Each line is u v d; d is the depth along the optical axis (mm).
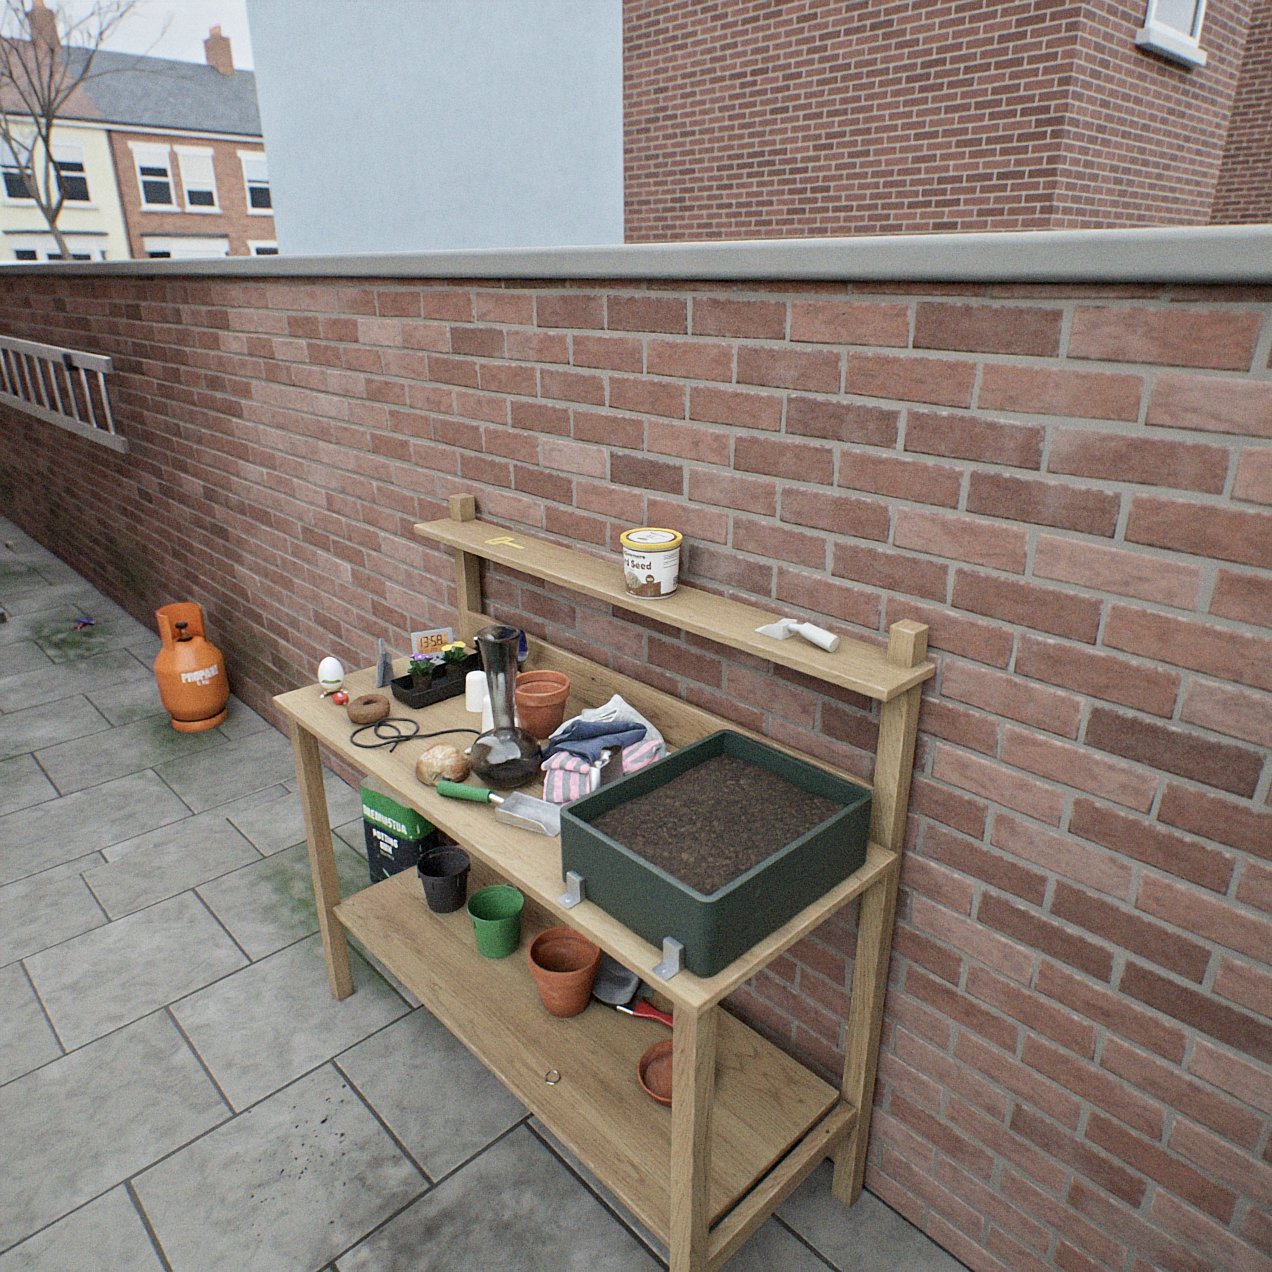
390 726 1963
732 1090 1784
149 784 3412
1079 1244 1554
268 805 3274
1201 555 1154
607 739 1723
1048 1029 1489
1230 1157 1322
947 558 1411
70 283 4344
